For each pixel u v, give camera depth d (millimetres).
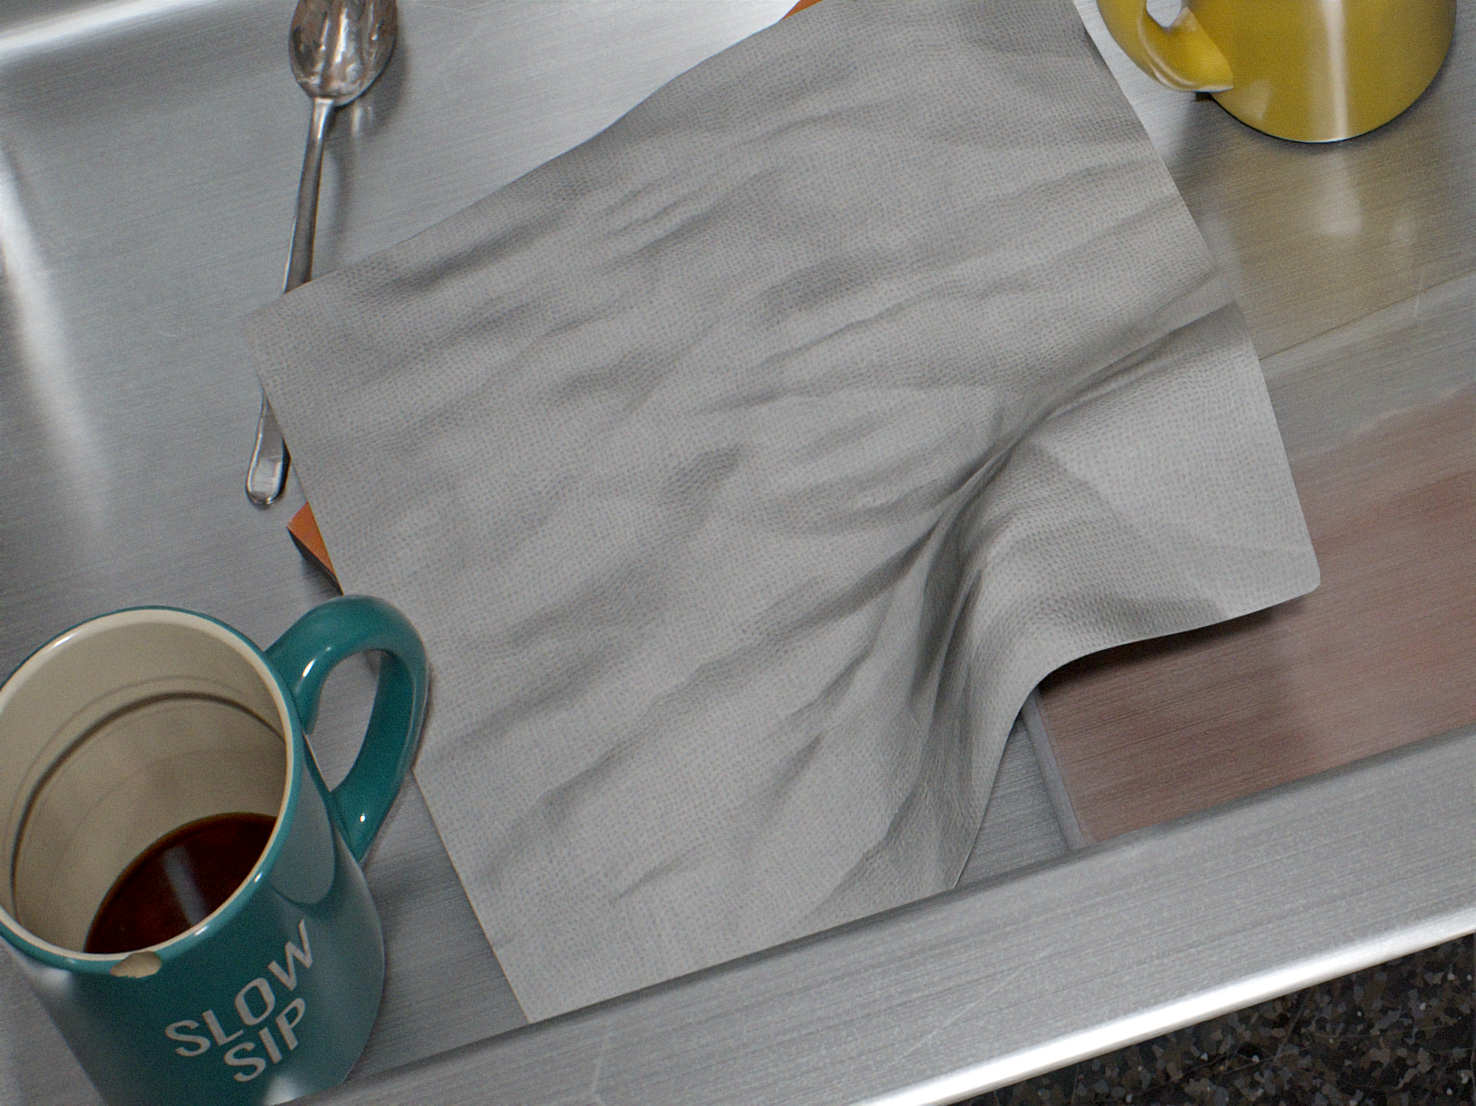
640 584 1057
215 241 1117
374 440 1076
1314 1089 807
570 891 1023
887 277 1097
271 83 1139
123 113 1134
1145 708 1056
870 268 1098
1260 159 1129
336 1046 995
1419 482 1085
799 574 1059
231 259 1114
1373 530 1079
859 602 1052
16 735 956
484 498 1067
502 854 1027
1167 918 820
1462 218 1121
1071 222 1105
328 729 1053
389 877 1035
